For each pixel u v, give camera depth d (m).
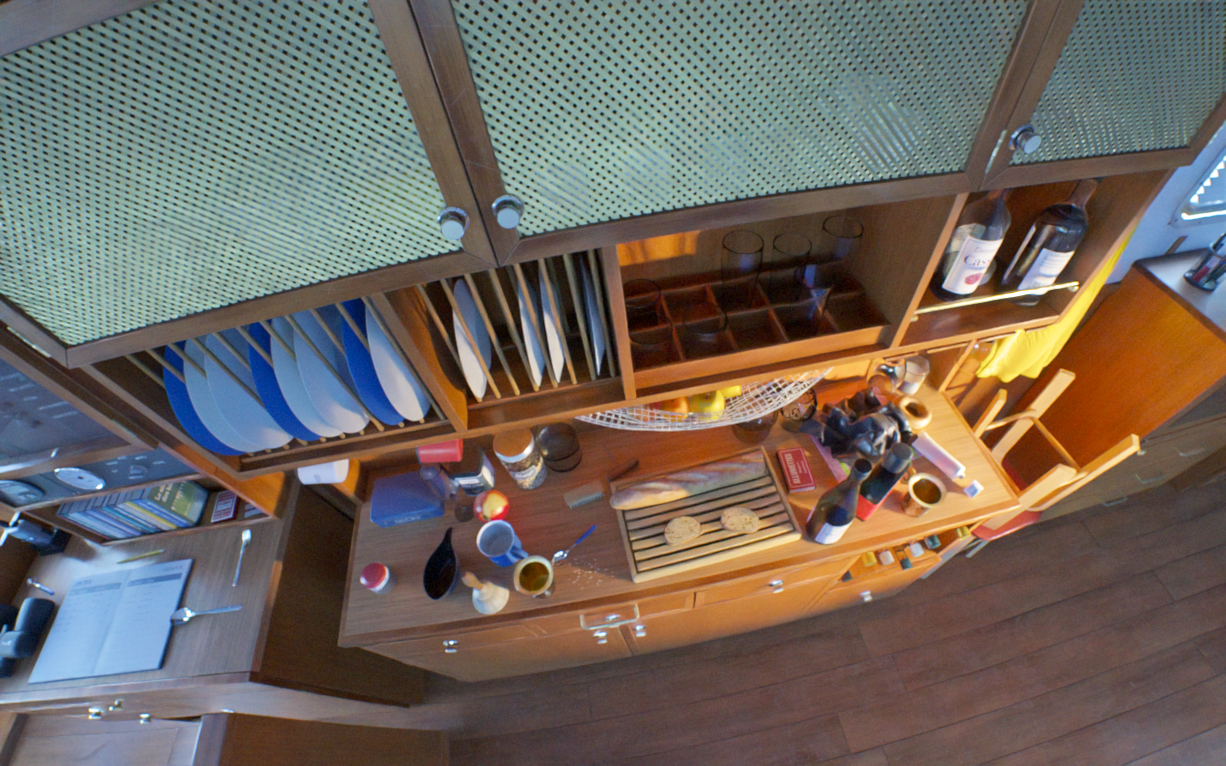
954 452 1.117
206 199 0.419
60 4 0.279
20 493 0.913
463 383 0.827
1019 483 1.449
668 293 0.896
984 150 0.503
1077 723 1.357
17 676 0.954
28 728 1.639
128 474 0.937
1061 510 1.651
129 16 0.459
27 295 0.450
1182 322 1.031
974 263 0.779
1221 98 0.483
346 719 1.627
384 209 0.467
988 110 0.469
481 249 0.516
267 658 1.000
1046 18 0.394
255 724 0.815
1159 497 1.774
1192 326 1.009
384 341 0.659
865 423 1.125
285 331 0.655
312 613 1.197
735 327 0.864
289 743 0.883
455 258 0.519
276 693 1.080
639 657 1.690
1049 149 0.519
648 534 1.047
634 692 1.618
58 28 0.289
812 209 0.540
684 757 1.473
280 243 0.471
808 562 1.004
